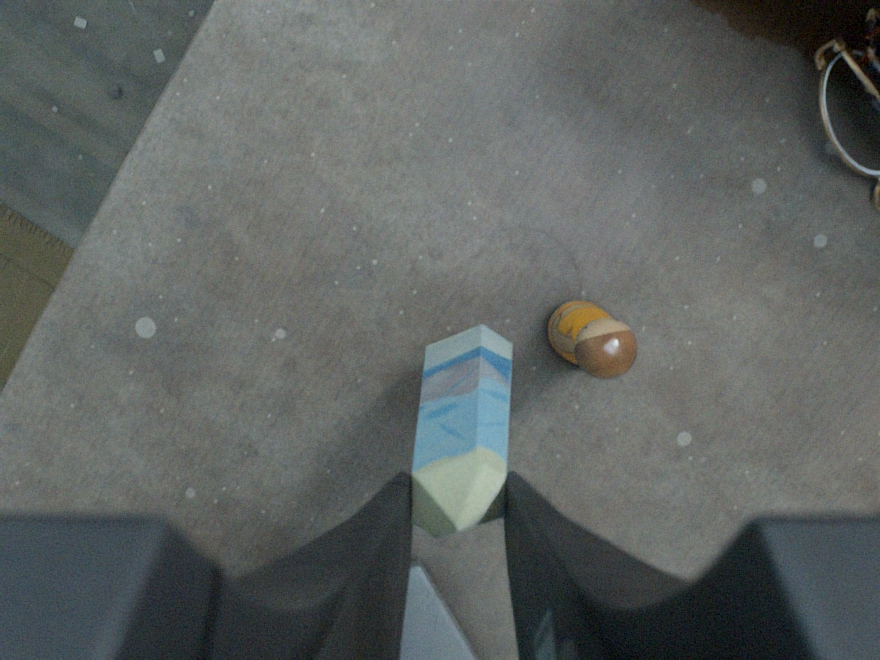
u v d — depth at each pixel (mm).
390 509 111
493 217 261
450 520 124
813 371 268
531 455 274
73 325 268
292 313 267
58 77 1100
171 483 277
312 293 266
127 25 1089
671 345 267
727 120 256
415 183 260
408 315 267
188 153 259
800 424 271
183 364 270
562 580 78
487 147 258
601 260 263
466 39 253
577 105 256
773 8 250
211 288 266
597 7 251
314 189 261
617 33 252
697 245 262
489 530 278
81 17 1087
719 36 252
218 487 277
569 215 261
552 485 275
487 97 256
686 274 264
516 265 264
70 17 1087
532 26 252
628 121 256
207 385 271
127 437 274
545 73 254
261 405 272
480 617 283
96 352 270
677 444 273
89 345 269
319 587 72
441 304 266
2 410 273
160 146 259
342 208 261
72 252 1143
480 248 263
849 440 272
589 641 63
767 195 259
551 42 253
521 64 254
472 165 259
